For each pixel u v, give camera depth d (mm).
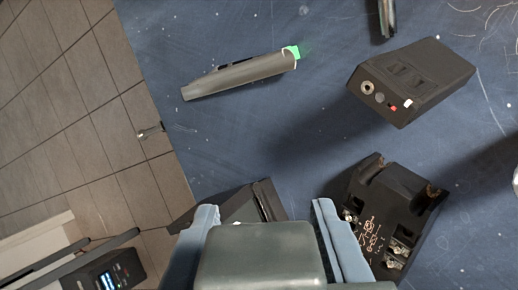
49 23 2210
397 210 399
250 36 495
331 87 452
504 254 395
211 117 571
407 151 422
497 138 371
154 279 2318
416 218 390
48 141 2591
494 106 365
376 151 441
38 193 2893
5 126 2899
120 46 1918
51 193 2773
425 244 439
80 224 2654
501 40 348
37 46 2348
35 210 3004
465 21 359
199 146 601
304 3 443
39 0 2204
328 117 464
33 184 2899
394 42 399
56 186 2700
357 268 177
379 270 430
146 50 610
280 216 533
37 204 2954
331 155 476
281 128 507
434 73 324
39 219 3008
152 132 726
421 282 455
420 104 282
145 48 610
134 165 2124
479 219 400
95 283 2154
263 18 478
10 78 2651
